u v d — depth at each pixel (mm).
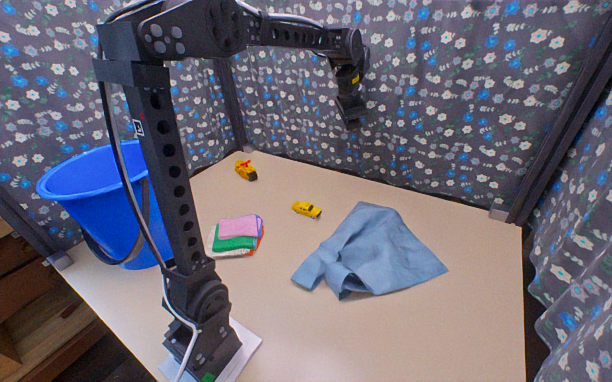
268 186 959
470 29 586
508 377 435
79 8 657
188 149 1049
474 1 556
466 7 565
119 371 1236
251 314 558
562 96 563
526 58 562
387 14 665
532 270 1406
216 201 905
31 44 600
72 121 696
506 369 445
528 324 1278
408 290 578
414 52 665
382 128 841
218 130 1135
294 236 740
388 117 810
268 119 1077
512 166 681
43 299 1328
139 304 597
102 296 622
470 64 626
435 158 785
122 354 1298
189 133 1025
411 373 450
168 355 502
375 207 764
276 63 916
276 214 825
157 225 638
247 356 482
